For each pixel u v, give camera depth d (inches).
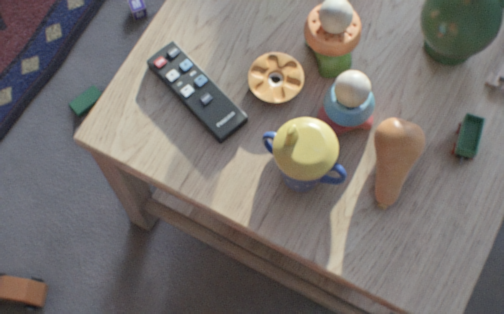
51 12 62.97
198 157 39.89
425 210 38.69
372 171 39.50
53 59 61.27
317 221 38.54
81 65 61.50
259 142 40.17
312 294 49.16
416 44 42.25
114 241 56.05
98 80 60.98
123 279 55.00
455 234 38.21
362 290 37.30
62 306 54.32
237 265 55.30
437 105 40.86
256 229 38.41
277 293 54.51
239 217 38.65
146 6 63.49
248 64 41.89
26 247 55.95
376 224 38.45
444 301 36.98
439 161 39.67
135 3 62.05
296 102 41.01
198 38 42.53
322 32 38.83
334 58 40.55
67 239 56.14
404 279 37.40
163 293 54.60
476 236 38.16
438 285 37.27
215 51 42.21
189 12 43.16
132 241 56.04
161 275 55.08
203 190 39.21
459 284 37.28
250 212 38.75
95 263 55.46
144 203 51.45
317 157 35.10
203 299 54.41
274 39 42.46
